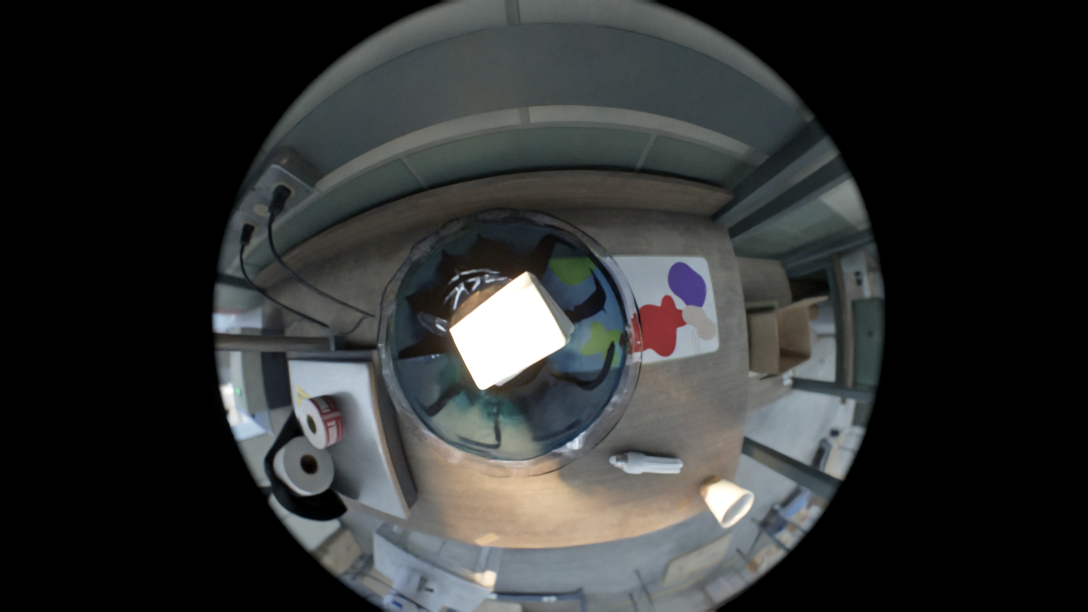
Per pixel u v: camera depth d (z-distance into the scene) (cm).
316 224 28.7
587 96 15.5
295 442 19.0
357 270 36.8
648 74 11.5
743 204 28.2
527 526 32.0
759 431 113.6
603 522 32.0
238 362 17.5
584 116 21.0
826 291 80.4
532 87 14.2
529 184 29.8
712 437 33.6
